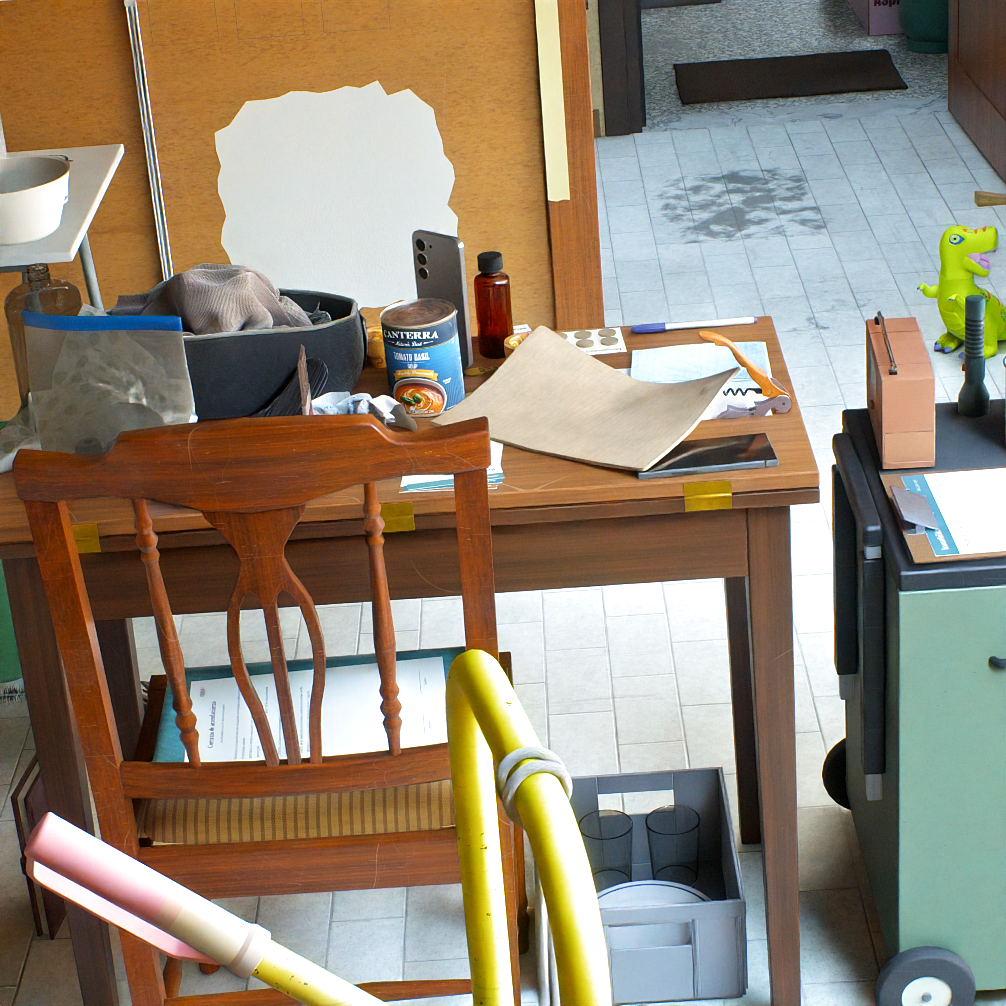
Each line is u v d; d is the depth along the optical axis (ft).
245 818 8.331
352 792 8.380
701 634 12.356
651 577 8.490
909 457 9.179
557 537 8.419
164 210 12.996
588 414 8.811
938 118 20.402
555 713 11.730
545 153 12.838
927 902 9.069
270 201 12.980
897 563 8.534
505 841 8.215
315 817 8.320
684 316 16.532
